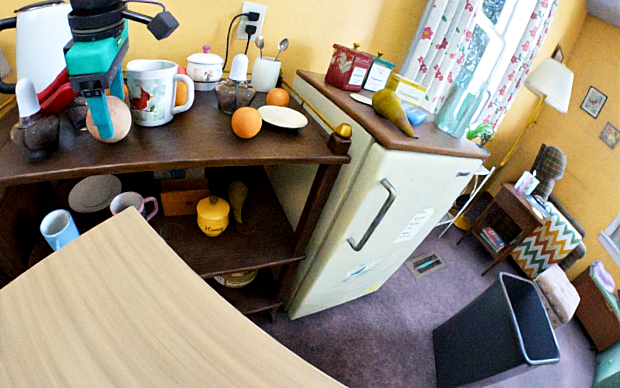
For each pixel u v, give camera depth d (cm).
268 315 91.1
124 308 12.7
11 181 17.6
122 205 49.4
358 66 55.2
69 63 14.3
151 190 63.9
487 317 72.5
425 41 69.3
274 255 60.5
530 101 154.0
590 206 140.4
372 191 47.4
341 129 40.3
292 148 39.9
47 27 20.2
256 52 64.1
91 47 15.1
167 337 12.5
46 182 50.0
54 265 12.2
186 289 15.4
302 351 85.0
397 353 92.2
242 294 80.0
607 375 66.0
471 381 65.4
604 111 113.5
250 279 81.3
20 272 27.3
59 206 47.7
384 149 41.7
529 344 64.2
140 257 15.9
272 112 47.3
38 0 23.2
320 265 64.4
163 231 55.4
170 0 43.2
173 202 56.9
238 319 15.1
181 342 12.6
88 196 53.6
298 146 41.0
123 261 15.1
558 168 128.8
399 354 92.0
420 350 95.1
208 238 58.4
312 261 69.7
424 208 64.9
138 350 11.2
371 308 108.0
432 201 64.4
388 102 44.9
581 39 112.1
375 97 46.9
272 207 73.4
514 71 99.3
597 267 116.3
